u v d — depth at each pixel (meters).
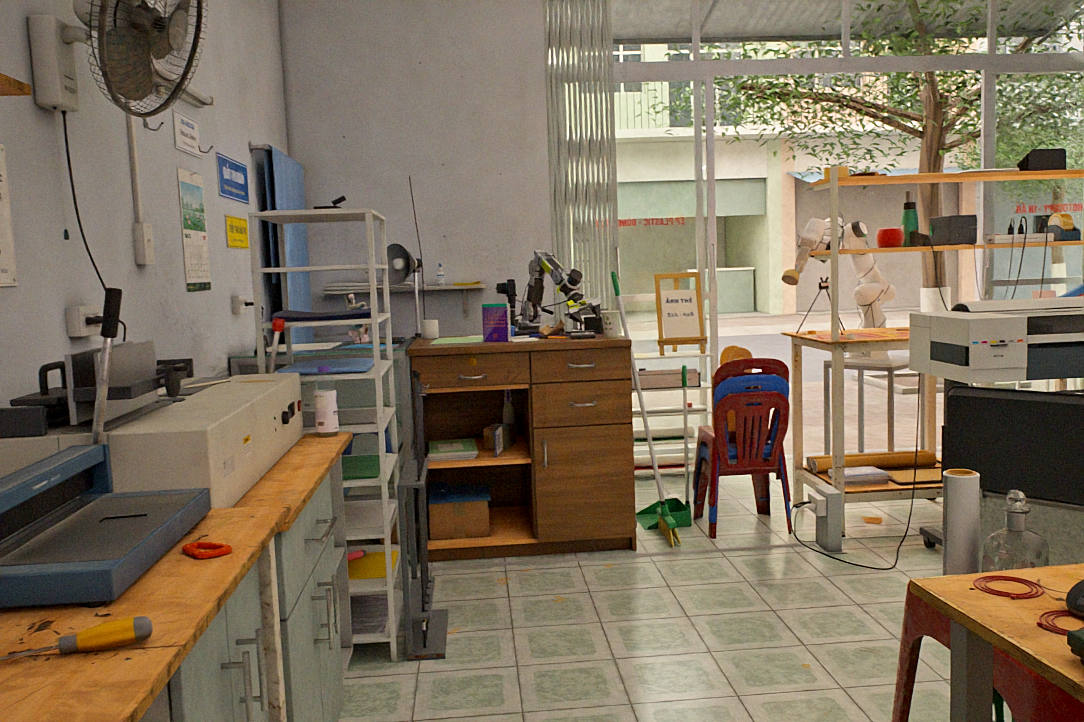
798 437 4.470
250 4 4.400
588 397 3.829
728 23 7.055
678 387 5.184
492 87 5.232
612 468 3.867
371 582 2.919
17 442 1.739
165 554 1.472
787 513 4.086
